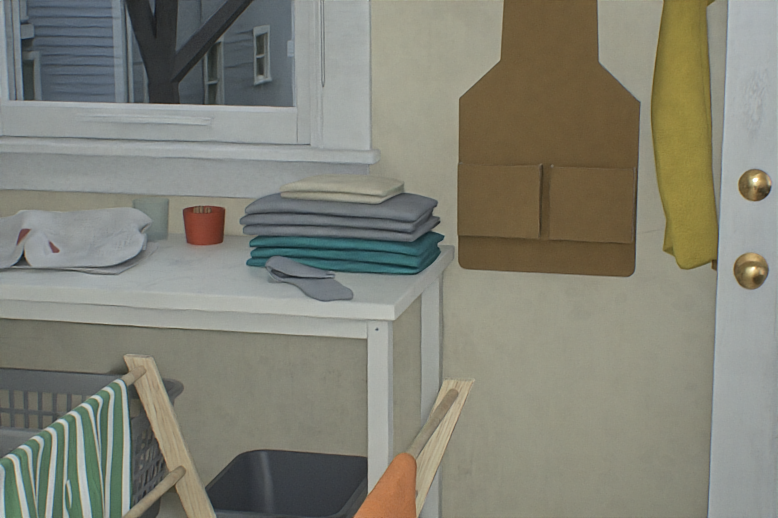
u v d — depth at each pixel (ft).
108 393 5.961
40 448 5.407
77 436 5.692
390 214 10.043
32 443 5.366
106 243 10.554
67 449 5.629
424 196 10.607
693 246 10.317
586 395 11.071
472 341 11.185
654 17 10.452
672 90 10.167
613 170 10.461
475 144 10.764
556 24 10.469
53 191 11.703
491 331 11.138
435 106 10.911
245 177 11.279
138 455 10.747
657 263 10.772
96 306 9.885
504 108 10.667
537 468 11.261
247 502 11.254
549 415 11.162
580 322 10.977
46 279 10.015
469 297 11.126
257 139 11.350
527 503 11.330
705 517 11.047
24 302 9.995
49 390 11.661
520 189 10.633
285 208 10.235
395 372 11.365
